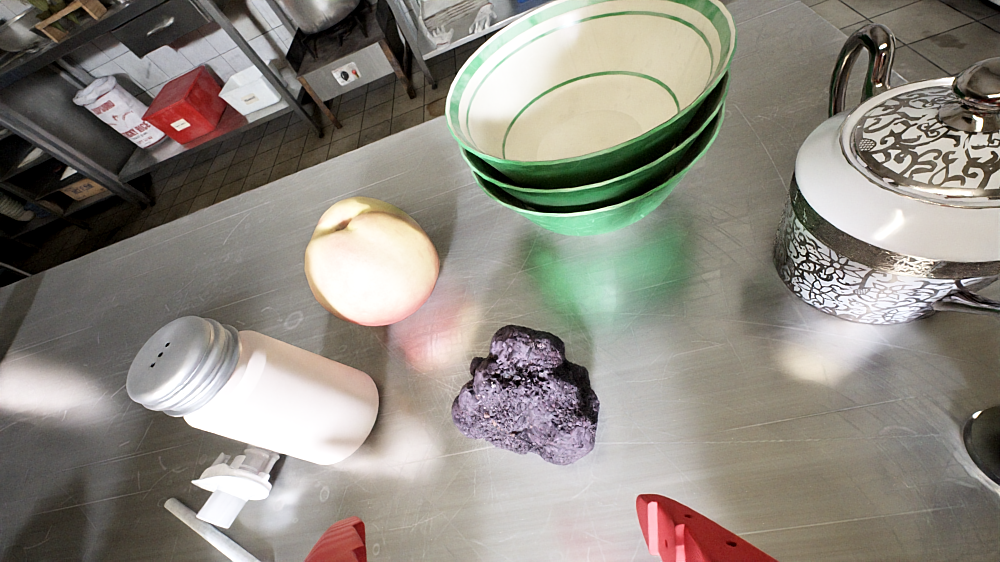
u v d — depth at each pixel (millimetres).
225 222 408
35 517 276
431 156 350
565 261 244
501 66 235
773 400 170
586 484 177
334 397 197
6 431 341
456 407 187
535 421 162
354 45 1930
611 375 198
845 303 167
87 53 2251
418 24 2182
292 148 2278
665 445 175
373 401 223
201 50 2307
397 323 262
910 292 144
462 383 223
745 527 152
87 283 437
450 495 193
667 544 77
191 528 231
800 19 288
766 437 164
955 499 138
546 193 175
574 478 180
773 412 168
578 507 173
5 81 1783
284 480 228
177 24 1684
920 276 134
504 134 240
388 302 218
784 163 230
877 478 147
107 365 343
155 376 142
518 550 172
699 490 162
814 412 164
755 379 177
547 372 165
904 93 143
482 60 228
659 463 172
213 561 216
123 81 2397
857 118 147
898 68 1217
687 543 71
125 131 2280
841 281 158
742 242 213
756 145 243
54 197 2461
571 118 249
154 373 143
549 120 251
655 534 82
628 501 168
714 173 242
